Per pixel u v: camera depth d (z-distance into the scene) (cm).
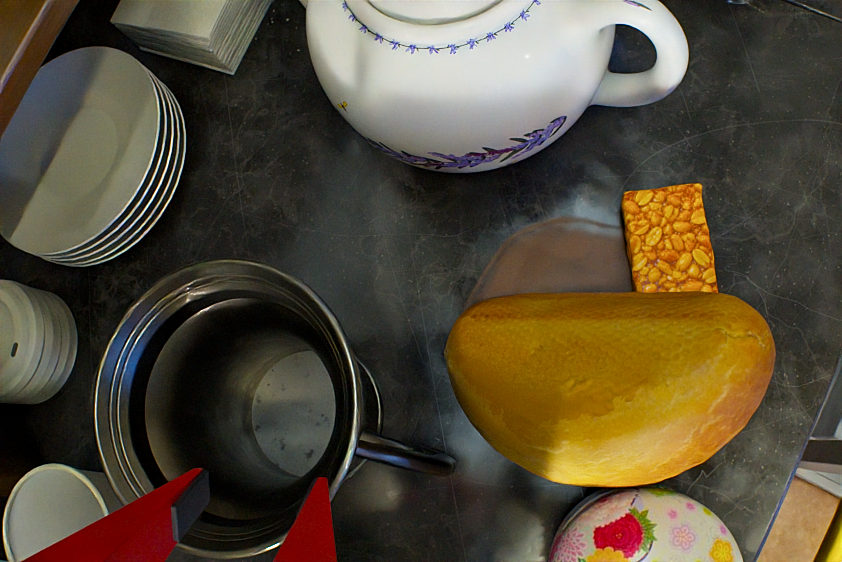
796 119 35.9
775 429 33.1
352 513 36.6
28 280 43.9
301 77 42.5
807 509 114.6
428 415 36.8
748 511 32.6
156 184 39.1
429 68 28.6
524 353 28.4
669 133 37.2
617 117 37.9
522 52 28.2
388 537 35.9
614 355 25.9
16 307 38.3
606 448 25.5
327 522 19.7
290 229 40.6
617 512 27.1
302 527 19.2
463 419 36.4
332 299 39.2
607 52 31.2
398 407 37.2
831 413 99.2
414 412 37.0
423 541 35.5
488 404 28.9
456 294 37.8
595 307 28.7
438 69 28.5
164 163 39.3
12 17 26.6
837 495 102.9
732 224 35.5
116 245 39.8
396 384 37.5
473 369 29.7
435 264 38.4
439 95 29.1
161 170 39.3
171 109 39.9
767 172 35.6
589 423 25.8
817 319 33.7
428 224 38.9
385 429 37.1
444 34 27.5
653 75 29.6
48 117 41.3
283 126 42.1
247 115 42.8
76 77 40.9
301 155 41.4
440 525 35.5
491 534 34.9
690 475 33.5
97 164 39.9
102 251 40.0
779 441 32.9
